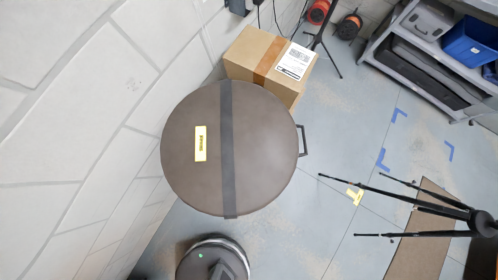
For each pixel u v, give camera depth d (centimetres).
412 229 116.5
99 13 25.7
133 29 33.4
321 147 134.2
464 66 98.2
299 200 124.4
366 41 160.8
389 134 136.7
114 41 31.3
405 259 110.9
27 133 24.3
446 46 97.2
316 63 153.7
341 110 142.0
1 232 27.0
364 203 123.1
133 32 33.8
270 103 42.2
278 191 37.3
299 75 50.9
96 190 47.0
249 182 37.6
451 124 138.1
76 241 47.2
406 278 107.1
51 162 30.5
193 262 91.4
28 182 27.7
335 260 113.3
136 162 59.7
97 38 27.9
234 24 68.9
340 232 118.2
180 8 41.1
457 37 89.2
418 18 94.0
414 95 146.4
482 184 124.1
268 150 39.4
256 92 43.0
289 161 38.7
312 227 119.5
